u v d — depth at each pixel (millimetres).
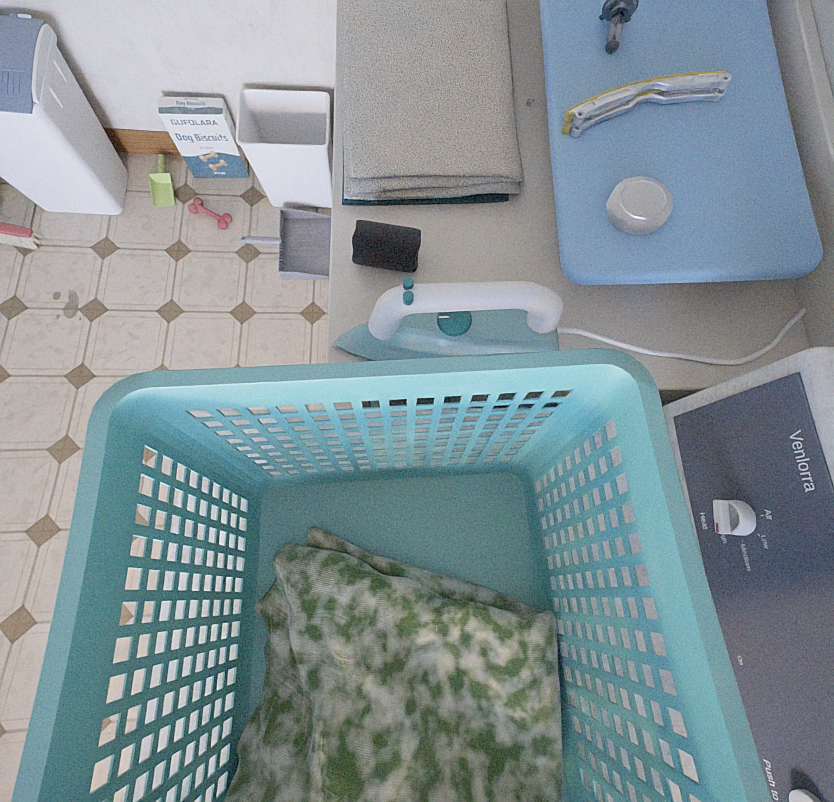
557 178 652
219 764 481
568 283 699
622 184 625
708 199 639
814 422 472
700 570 331
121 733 355
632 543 588
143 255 1756
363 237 656
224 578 504
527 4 853
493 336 589
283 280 1737
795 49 718
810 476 469
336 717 475
